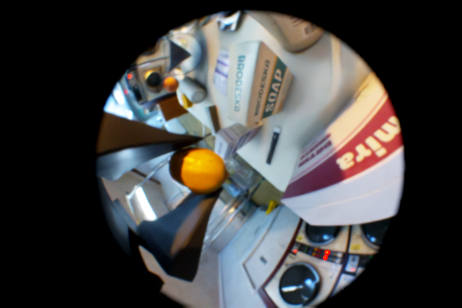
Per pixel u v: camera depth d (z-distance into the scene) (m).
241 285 0.620
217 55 0.079
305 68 0.050
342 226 0.499
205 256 1.565
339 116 0.054
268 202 2.672
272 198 2.274
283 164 0.184
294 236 1.020
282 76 0.050
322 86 0.054
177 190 2.927
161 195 2.329
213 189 0.057
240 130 0.115
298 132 0.118
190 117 2.288
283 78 0.054
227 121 0.204
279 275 0.531
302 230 0.978
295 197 0.058
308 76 0.056
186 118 2.595
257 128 0.144
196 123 2.269
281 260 0.770
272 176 0.239
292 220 1.484
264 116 0.077
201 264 1.134
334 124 0.060
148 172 2.274
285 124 0.124
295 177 0.082
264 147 0.188
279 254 0.972
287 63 0.056
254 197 3.222
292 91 0.082
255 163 0.251
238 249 1.819
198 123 2.176
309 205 0.051
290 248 0.869
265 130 0.157
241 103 0.051
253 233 2.087
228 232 2.878
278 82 0.053
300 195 0.053
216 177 0.055
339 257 0.259
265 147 0.186
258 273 0.806
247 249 1.598
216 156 0.063
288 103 0.098
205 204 0.056
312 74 0.051
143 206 1.030
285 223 1.582
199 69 0.120
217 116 0.212
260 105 0.058
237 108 0.055
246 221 3.277
